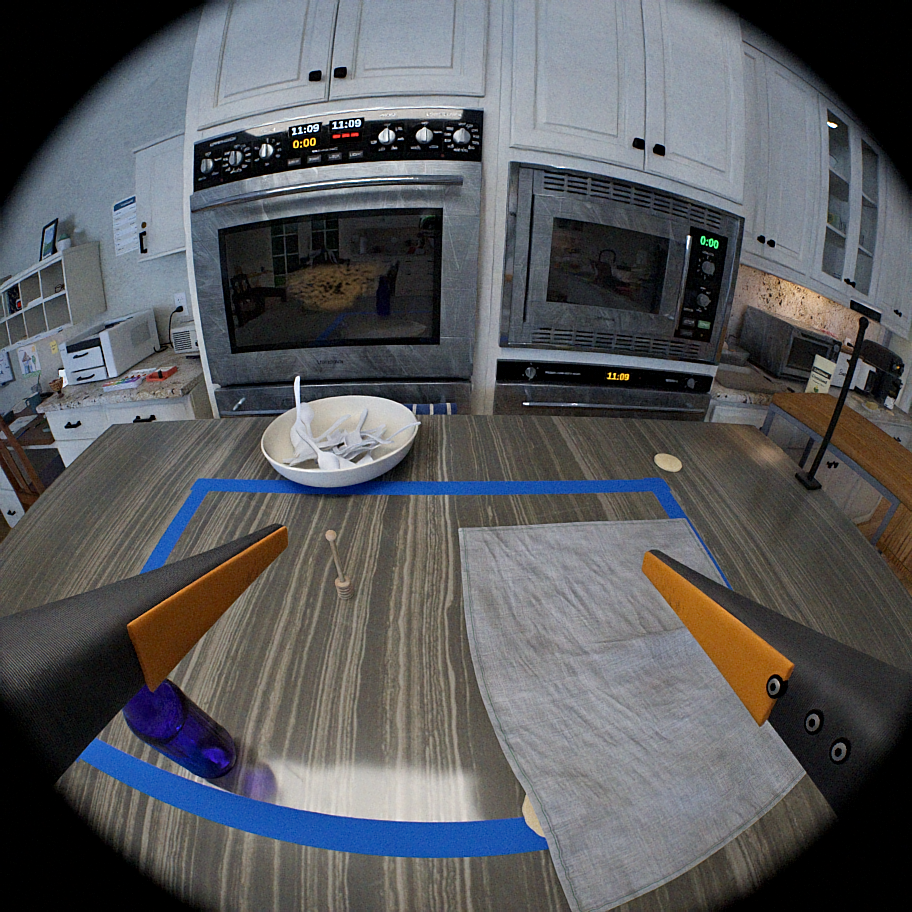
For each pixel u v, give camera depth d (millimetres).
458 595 493
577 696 369
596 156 773
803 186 943
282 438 741
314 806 252
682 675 377
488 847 231
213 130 656
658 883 172
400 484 689
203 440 794
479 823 253
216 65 524
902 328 1259
